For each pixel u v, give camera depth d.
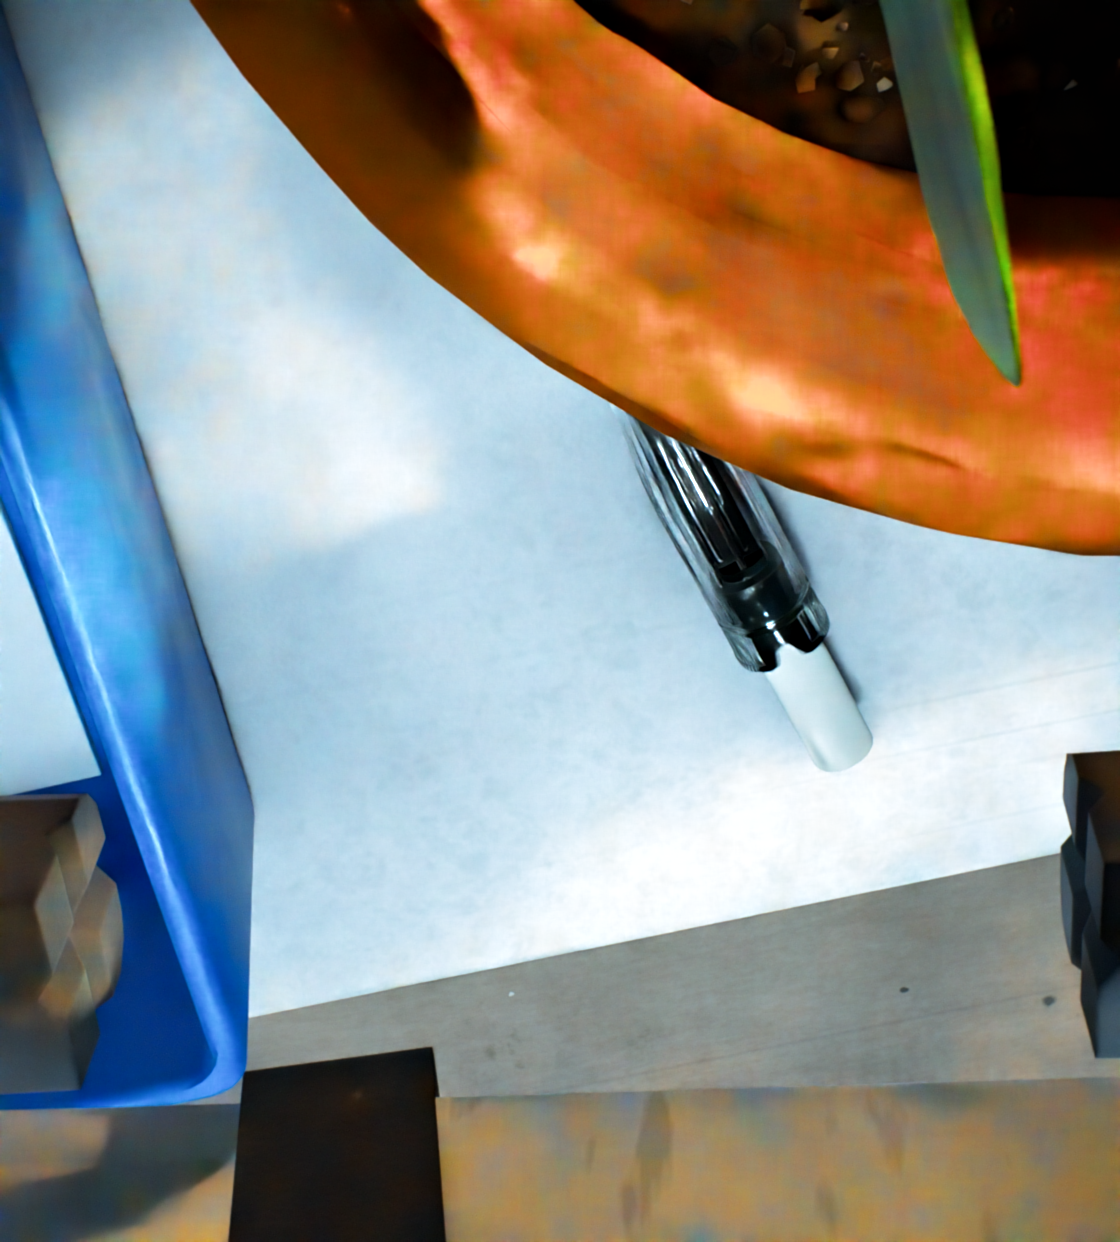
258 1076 0.126
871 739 0.303
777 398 0.129
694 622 0.300
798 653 0.291
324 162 0.119
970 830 0.323
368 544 0.290
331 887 0.318
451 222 0.121
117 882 0.299
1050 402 0.141
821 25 0.151
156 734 0.248
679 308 0.130
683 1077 1.333
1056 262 0.151
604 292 0.125
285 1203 0.113
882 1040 1.333
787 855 0.322
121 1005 0.277
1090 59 0.153
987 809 0.321
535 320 0.125
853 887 0.327
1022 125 0.156
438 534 0.290
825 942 1.290
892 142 0.155
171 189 0.263
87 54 0.254
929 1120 0.118
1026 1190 0.113
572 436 0.284
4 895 0.160
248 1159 0.118
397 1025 1.292
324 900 0.319
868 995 1.314
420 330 0.275
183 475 0.282
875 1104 0.120
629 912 0.325
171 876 0.246
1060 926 1.300
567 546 0.293
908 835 0.323
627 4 0.148
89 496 0.239
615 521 0.291
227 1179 0.119
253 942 0.321
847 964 1.300
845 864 0.324
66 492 0.228
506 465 0.286
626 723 0.308
